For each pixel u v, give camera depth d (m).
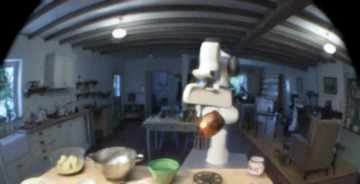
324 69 3.399
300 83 5.506
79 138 3.306
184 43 4.471
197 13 2.326
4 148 1.247
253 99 7.660
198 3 1.941
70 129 2.956
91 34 2.715
